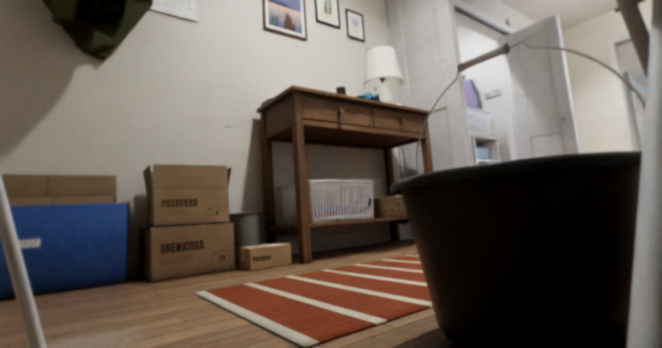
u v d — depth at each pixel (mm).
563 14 4228
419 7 2452
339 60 2335
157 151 1598
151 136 1592
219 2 1884
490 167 377
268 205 1807
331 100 1740
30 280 1142
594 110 4347
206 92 1772
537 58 3509
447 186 425
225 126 1806
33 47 1382
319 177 2106
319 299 826
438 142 2311
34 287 1145
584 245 369
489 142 3806
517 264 385
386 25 2665
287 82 2068
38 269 1157
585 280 370
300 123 1602
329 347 530
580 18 4348
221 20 1876
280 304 802
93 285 1239
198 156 1704
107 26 1445
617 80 4158
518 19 4086
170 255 1326
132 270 1466
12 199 1256
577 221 368
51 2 1430
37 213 1173
